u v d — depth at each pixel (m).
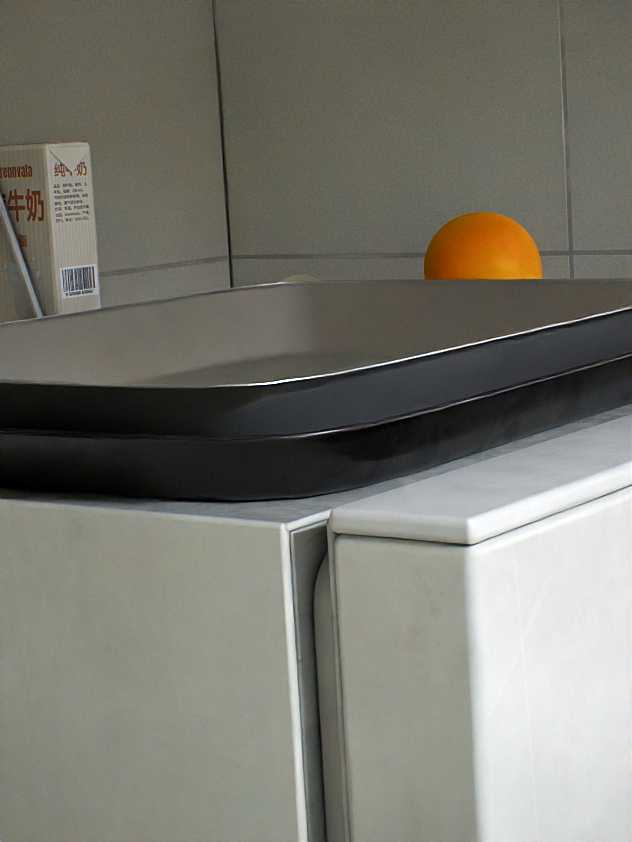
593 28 1.337
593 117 1.346
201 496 0.650
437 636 0.581
